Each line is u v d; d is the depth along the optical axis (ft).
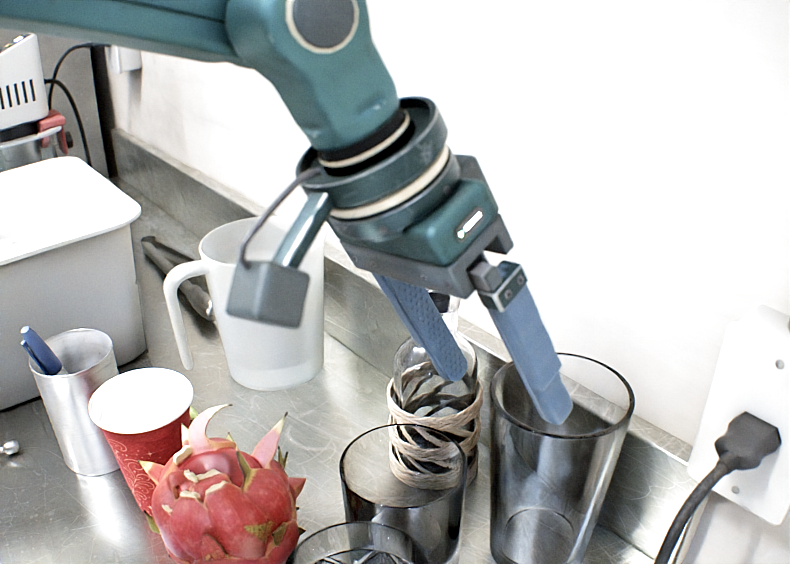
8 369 2.011
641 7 1.241
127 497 1.736
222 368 2.308
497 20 1.554
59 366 1.698
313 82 0.833
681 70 1.222
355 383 2.226
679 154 1.290
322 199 0.909
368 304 2.219
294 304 0.871
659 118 1.300
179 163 3.388
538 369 1.078
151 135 3.845
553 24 1.430
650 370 1.516
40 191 2.754
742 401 1.169
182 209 3.425
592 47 1.371
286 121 2.504
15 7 0.694
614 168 1.431
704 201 1.276
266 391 2.189
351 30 0.826
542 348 1.071
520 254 1.749
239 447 1.940
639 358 1.533
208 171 3.271
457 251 0.941
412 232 0.938
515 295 0.993
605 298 1.565
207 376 2.265
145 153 3.682
